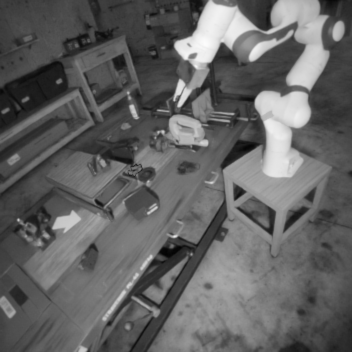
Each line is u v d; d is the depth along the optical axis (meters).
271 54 3.934
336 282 1.086
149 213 0.950
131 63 3.265
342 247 1.209
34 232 0.942
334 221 1.337
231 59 4.112
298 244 1.284
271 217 1.459
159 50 5.017
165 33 5.023
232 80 3.314
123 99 3.630
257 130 2.219
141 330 1.116
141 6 4.848
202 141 1.172
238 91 2.982
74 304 0.721
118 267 0.795
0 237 1.830
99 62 2.832
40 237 0.912
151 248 0.828
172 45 5.144
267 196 1.028
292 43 4.262
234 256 1.317
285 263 1.221
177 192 1.015
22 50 2.483
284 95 0.877
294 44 4.189
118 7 5.149
